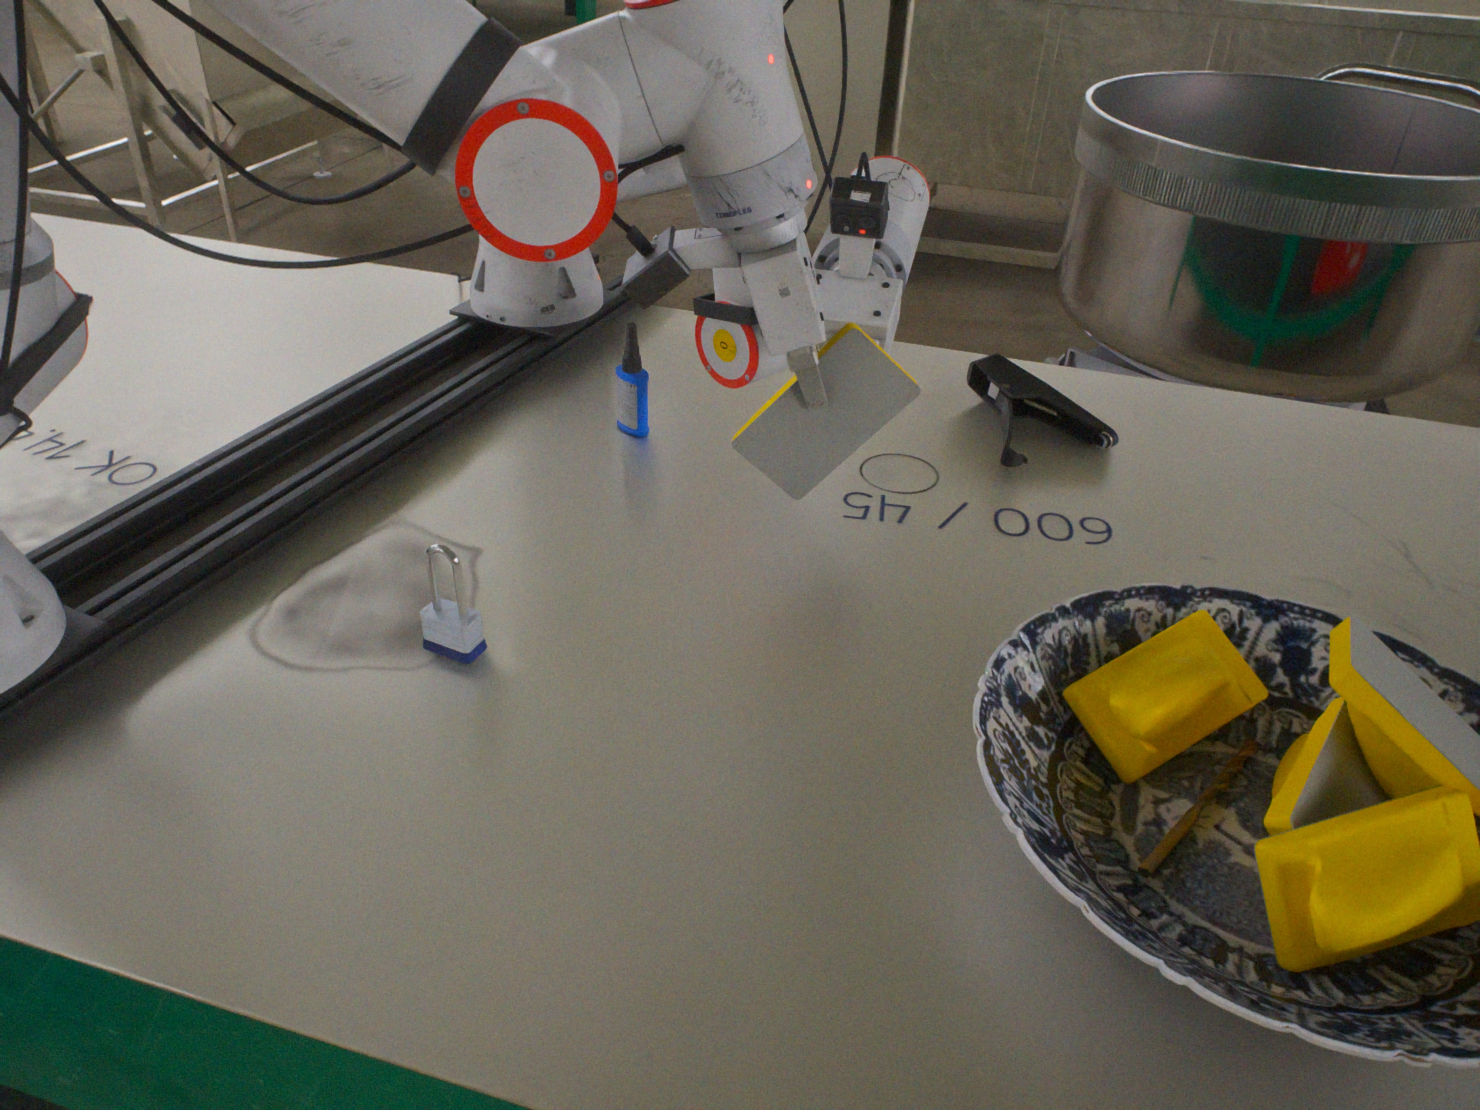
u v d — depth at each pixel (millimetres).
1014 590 882
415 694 757
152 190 3586
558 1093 528
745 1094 531
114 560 864
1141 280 2072
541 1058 542
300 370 1167
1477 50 2872
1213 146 2559
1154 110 2483
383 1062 549
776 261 689
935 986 583
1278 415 1160
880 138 3506
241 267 1407
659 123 637
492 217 549
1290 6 2904
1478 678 811
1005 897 633
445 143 533
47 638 718
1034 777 657
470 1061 540
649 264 712
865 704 764
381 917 607
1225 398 1189
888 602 863
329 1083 579
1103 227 2127
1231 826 667
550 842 654
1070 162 3300
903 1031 561
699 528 941
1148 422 1136
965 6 3158
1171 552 936
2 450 1008
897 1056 550
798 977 585
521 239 556
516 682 770
